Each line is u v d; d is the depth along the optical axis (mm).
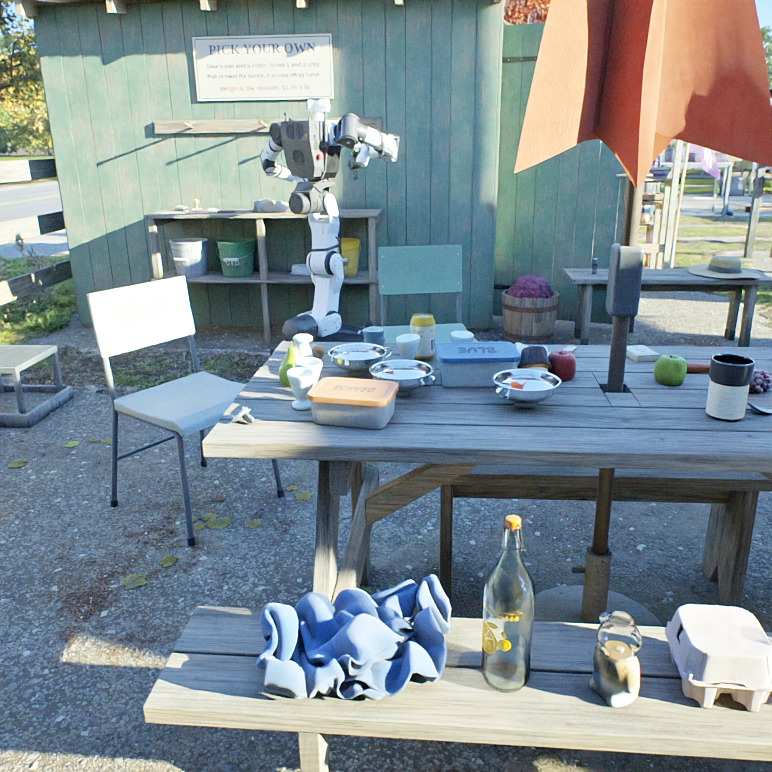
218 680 1253
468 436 1453
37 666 1908
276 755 1624
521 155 1359
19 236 4926
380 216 4851
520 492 2121
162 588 2232
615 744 1136
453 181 4736
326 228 4070
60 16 4624
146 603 2161
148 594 2203
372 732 1172
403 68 4541
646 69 1368
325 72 4575
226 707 1193
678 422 1509
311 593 1315
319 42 4521
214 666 1286
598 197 4883
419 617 1292
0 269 5422
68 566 2353
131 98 4748
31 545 2478
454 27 4440
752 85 1348
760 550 2391
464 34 4447
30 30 23250
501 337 4926
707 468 1367
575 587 2105
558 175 4937
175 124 4754
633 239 1586
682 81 1387
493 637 1184
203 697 1215
